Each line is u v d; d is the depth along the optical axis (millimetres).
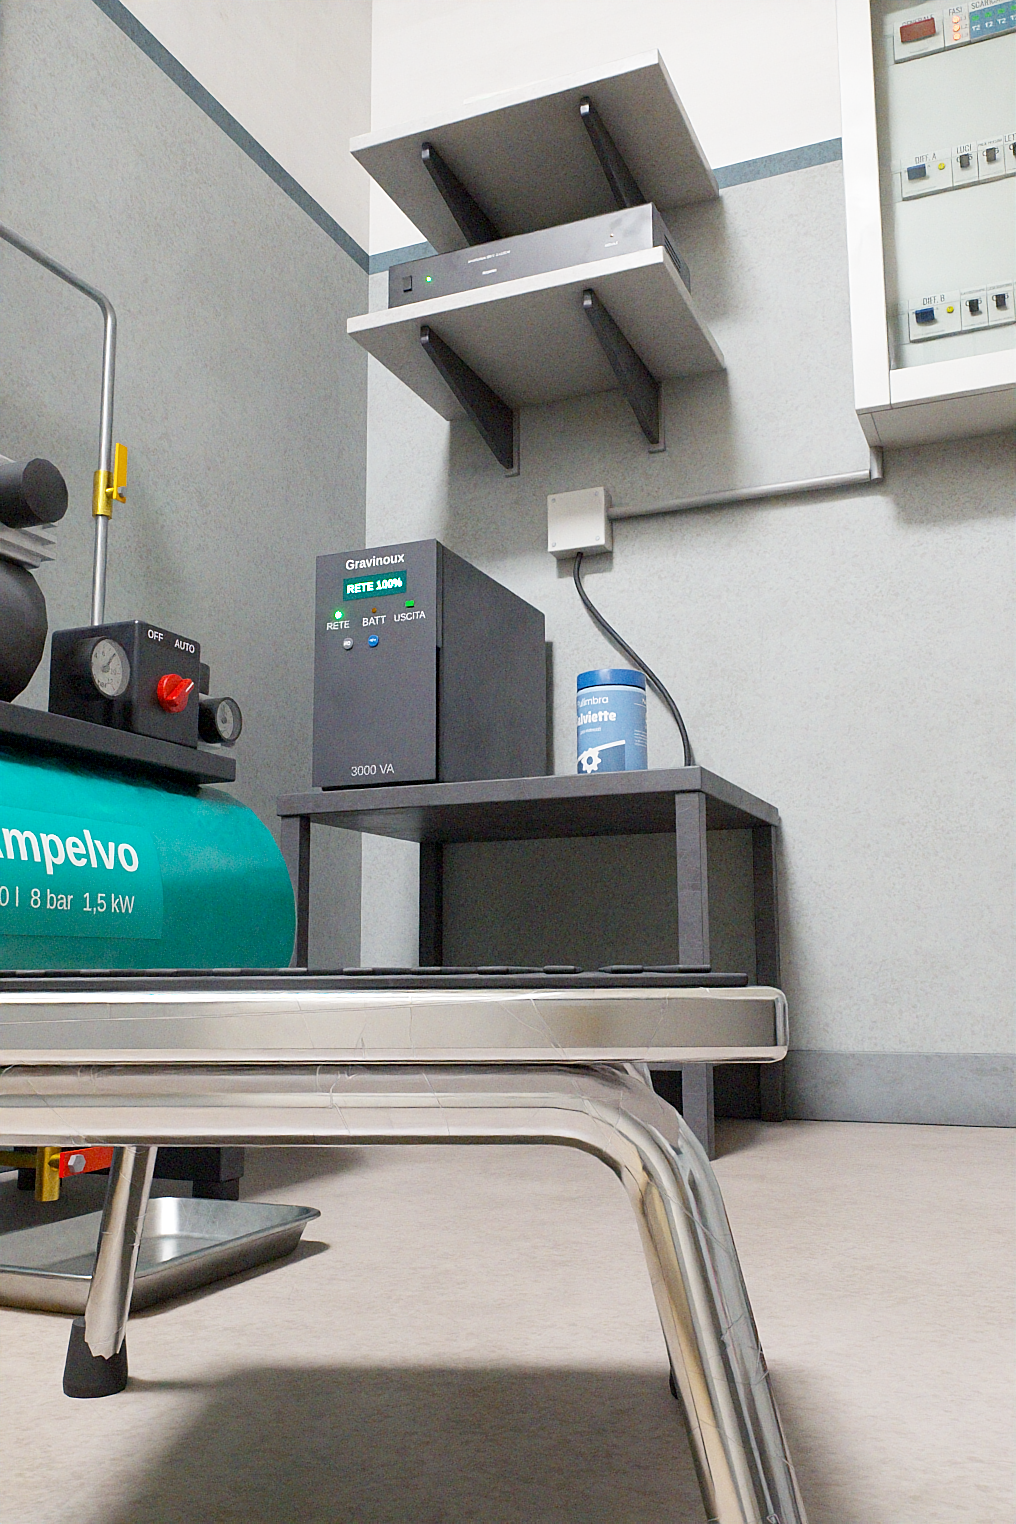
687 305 1859
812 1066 1862
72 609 1591
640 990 290
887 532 1935
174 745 1240
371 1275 929
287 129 2139
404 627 1730
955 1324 791
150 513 1744
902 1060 1815
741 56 2137
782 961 1909
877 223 1830
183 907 1152
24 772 1050
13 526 1119
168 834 1168
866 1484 547
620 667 2074
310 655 2100
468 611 1812
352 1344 757
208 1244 1031
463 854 2138
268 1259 968
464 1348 748
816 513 1982
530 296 1830
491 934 2099
